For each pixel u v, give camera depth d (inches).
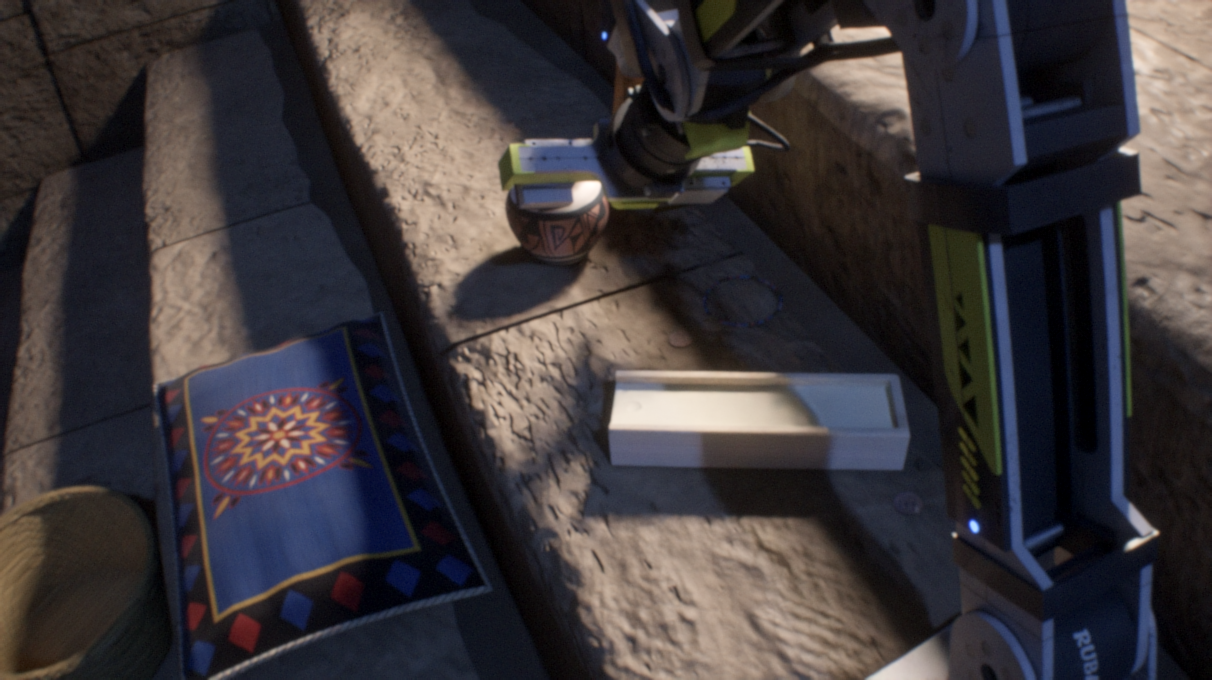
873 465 24.93
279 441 32.49
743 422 25.19
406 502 31.08
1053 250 13.41
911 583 22.30
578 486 25.42
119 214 67.49
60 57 68.50
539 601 24.79
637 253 33.36
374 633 30.62
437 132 41.32
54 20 66.57
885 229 26.12
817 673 20.66
